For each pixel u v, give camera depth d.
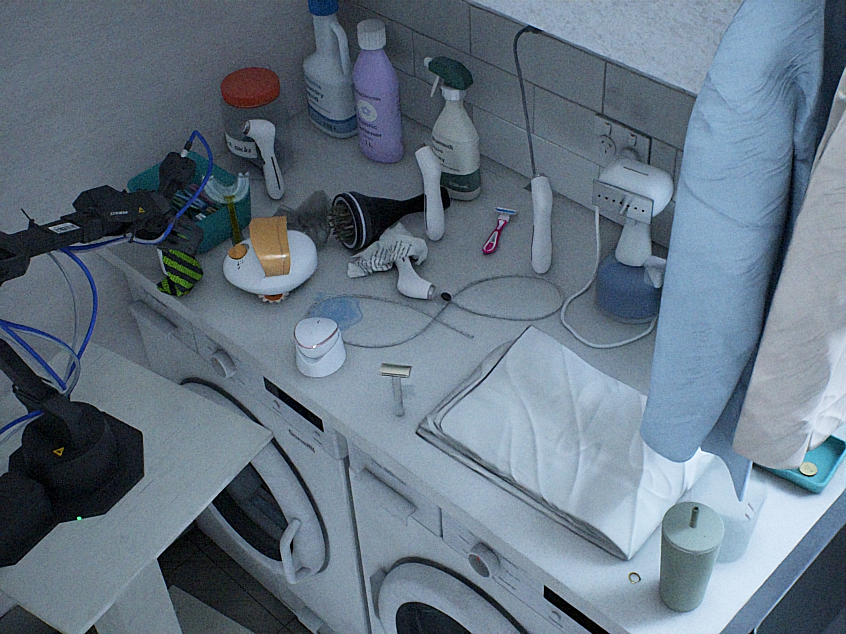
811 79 1.038
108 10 1.952
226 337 1.904
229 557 2.695
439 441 1.714
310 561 2.187
